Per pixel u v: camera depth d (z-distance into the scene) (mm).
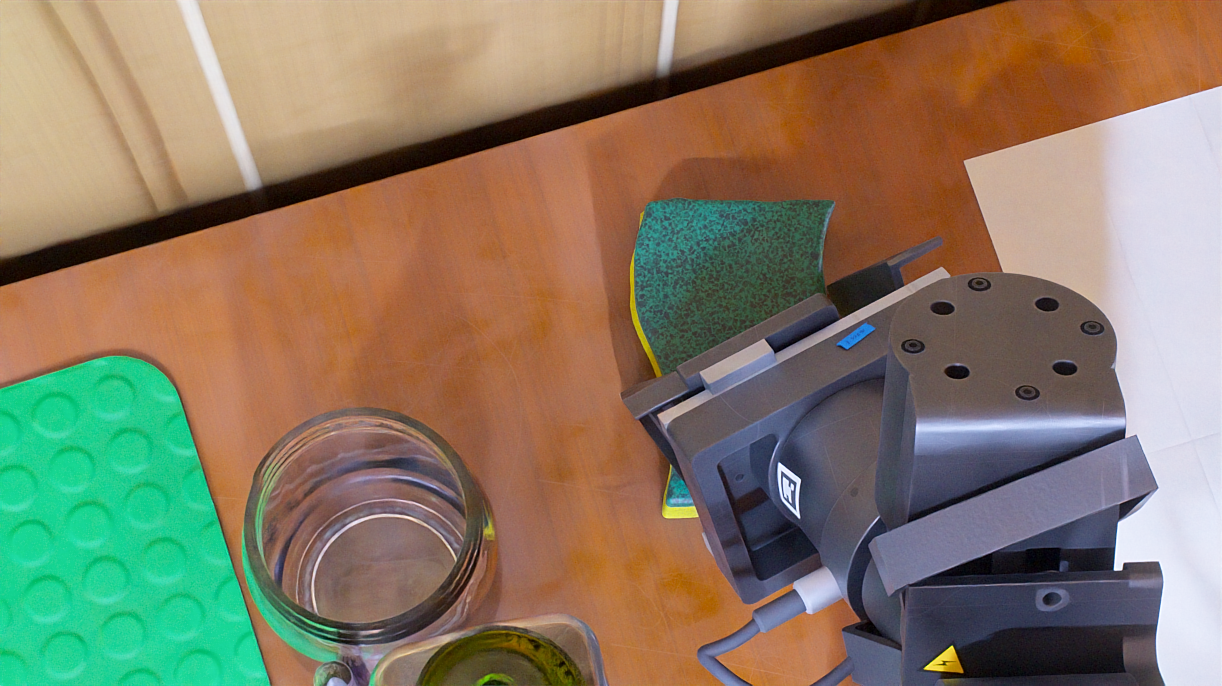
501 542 962
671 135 998
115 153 932
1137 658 757
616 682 951
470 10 903
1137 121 1002
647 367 977
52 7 802
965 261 988
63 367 974
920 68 1006
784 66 1005
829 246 989
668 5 955
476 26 919
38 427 965
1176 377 979
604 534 963
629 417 973
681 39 993
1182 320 984
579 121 1048
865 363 850
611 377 976
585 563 960
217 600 951
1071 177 996
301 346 977
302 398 973
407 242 987
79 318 978
